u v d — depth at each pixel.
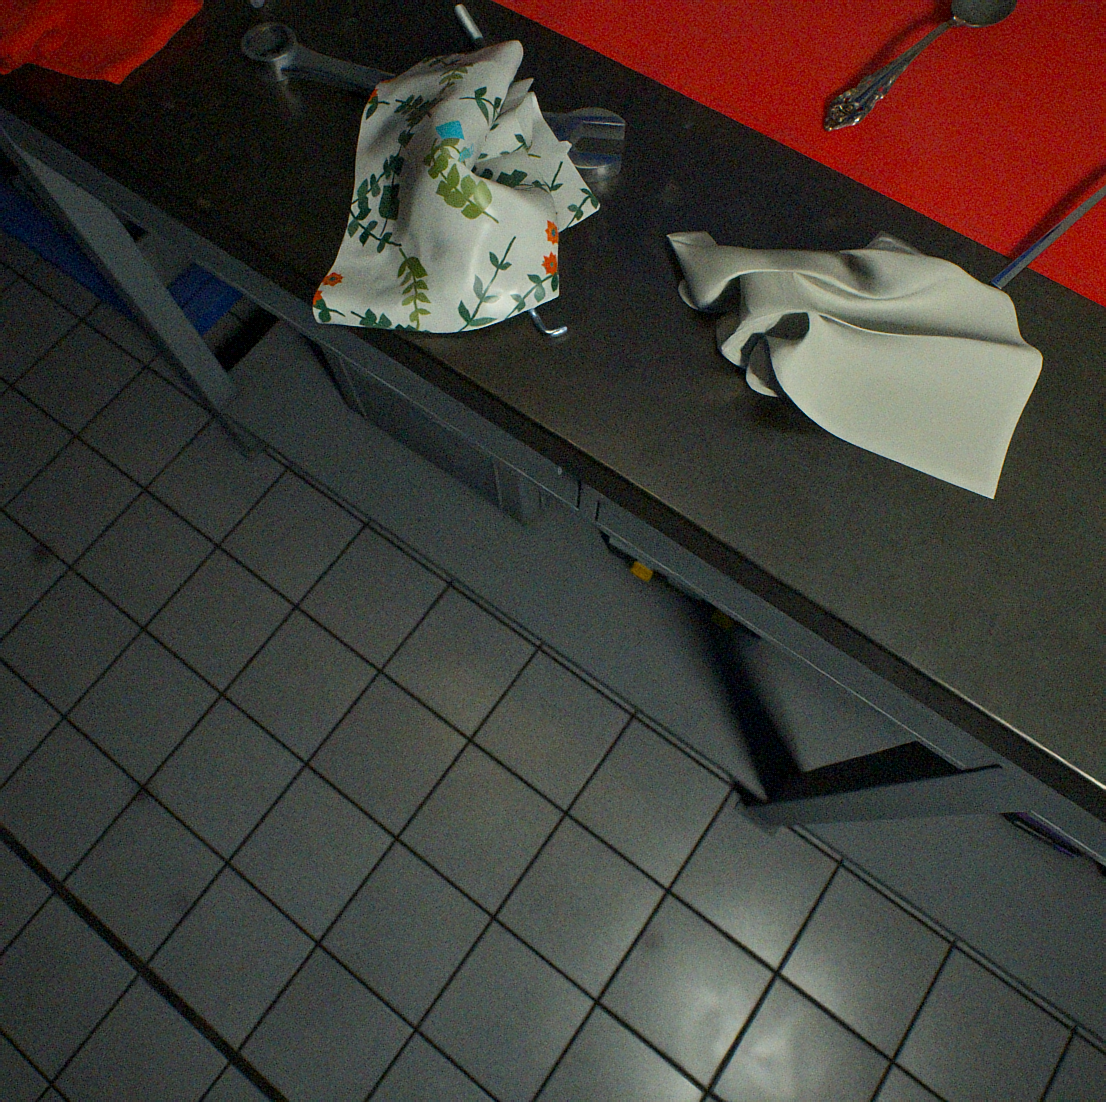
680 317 0.511
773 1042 1.154
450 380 0.516
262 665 1.366
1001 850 1.083
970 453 0.471
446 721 1.326
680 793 1.275
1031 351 0.469
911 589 0.446
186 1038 1.179
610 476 0.480
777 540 0.458
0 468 1.510
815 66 0.580
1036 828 1.060
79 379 1.571
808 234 0.530
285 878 1.250
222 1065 1.165
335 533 1.443
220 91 0.591
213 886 1.249
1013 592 0.444
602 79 0.583
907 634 0.438
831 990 1.174
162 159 0.570
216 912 1.236
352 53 0.600
